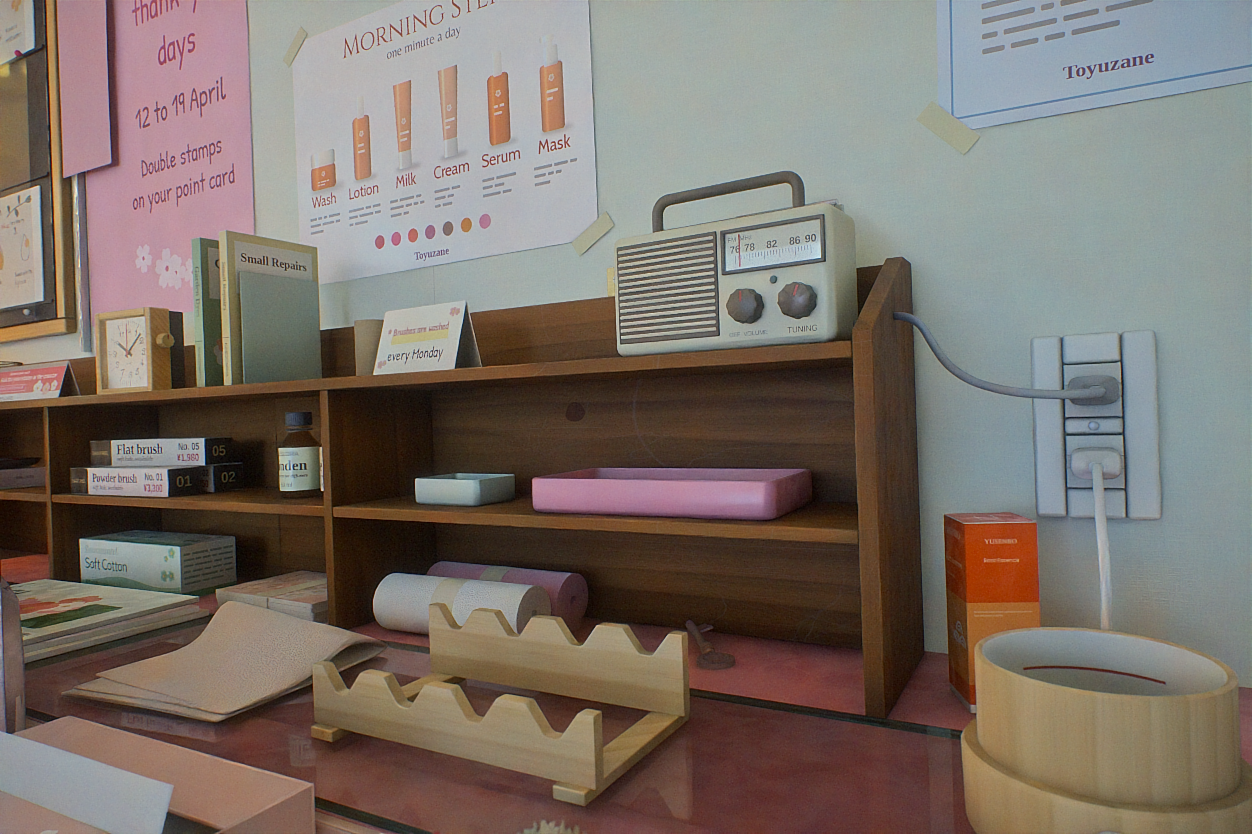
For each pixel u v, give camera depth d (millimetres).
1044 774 291
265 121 948
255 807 346
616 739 420
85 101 1115
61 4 1141
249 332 774
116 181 1103
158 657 591
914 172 589
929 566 589
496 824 362
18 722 464
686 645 453
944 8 575
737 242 538
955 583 489
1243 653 499
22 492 965
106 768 340
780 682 533
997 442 565
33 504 1195
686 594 665
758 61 647
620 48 709
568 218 738
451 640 532
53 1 1148
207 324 790
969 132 568
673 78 684
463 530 783
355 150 873
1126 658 346
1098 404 508
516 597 618
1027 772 296
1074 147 539
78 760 351
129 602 741
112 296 1113
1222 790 277
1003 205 560
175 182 1036
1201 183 505
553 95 743
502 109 773
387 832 358
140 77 1069
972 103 567
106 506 974
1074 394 432
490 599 627
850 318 530
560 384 724
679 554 668
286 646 566
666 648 453
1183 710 273
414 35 827
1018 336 557
